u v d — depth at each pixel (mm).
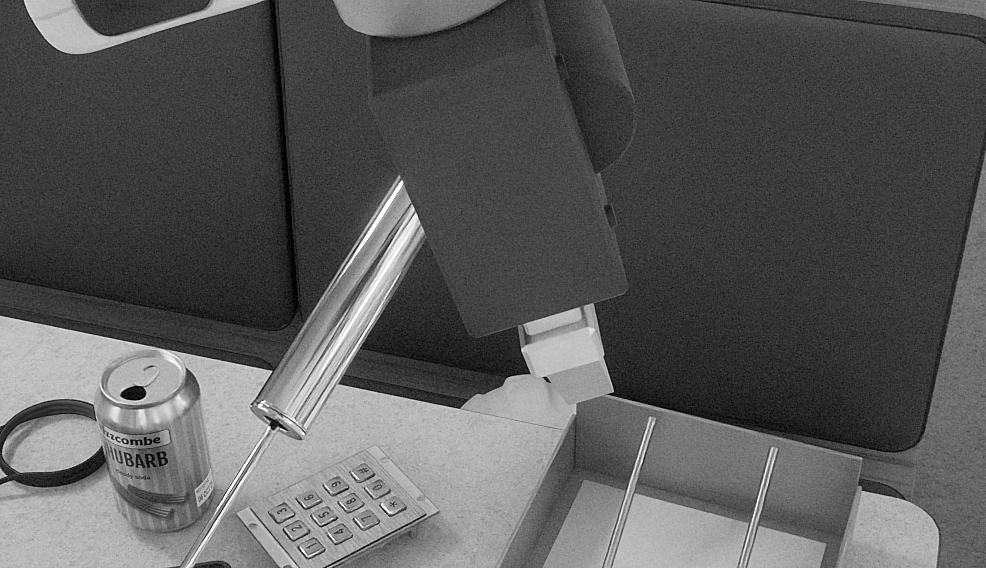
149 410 933
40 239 1608
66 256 1611
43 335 1164
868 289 1345
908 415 1407
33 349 1151
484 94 336
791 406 1438
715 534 989
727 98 1288
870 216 1307
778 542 982
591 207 358
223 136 1465
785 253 1351
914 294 1336
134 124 1489
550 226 361
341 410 1094
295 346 539
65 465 1051
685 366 1448
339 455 1057
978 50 1206
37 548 990
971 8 1223
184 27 1411
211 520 523
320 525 975
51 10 330
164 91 1457
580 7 386
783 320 1389
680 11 1261
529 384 1340
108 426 939
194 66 1431
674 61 1284
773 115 1283
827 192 1307
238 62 1415
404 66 341
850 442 1450
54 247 1608
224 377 1124
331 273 1516
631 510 1006
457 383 1629
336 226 1483
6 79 1508
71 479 1034
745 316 1399
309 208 1484
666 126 1319
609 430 1009
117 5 329
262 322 1585
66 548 990
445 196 352
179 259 1565
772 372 1422
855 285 1347
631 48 1289
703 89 1290
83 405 1082
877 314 1356
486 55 334
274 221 1508
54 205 1577
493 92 336
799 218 1328
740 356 1424
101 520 1010
